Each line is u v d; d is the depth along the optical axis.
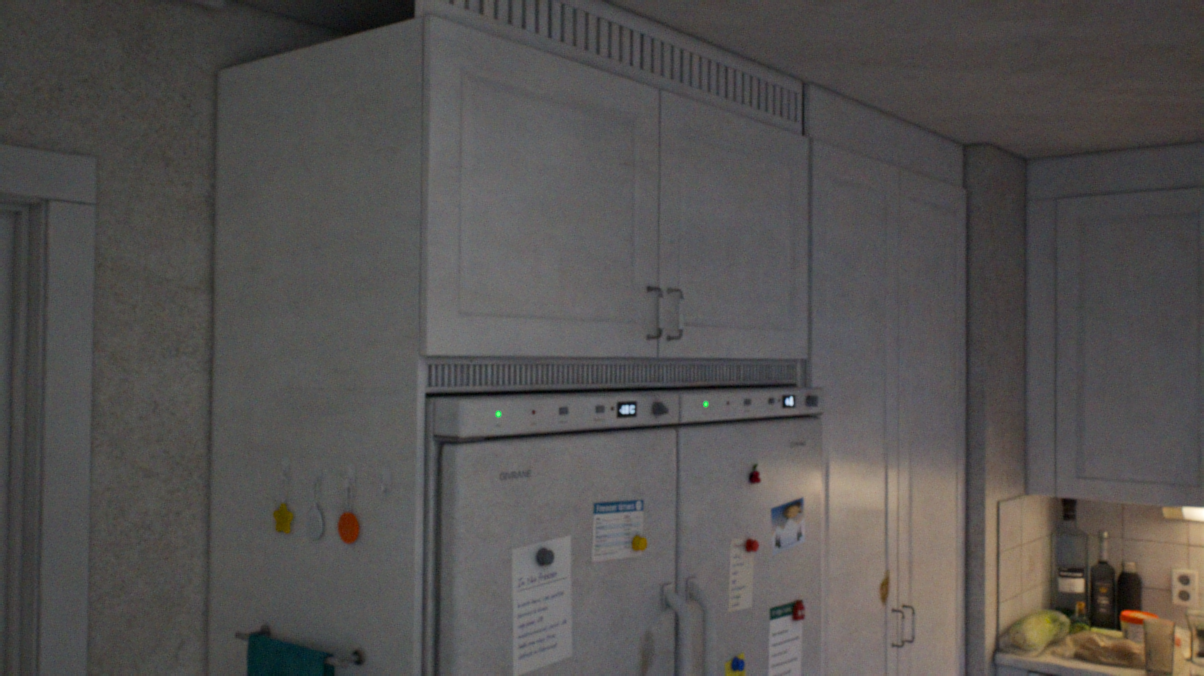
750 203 2.540
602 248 2.124
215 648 2.120
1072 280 3.705
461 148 1.844
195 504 2.122
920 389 3.269
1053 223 3.752
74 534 1.931
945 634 3.403
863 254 2.984
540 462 1.902
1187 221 3.495
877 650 3.036
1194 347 3.477
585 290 2.084
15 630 1.909
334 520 1.909
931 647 3.320
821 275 2.801
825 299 2.817
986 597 3.505
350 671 1.874
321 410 1.938
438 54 1.800
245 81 2.102
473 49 1.861
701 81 2.427
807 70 2.673
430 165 1.786
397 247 1.825
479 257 1.869
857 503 2.948
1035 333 3.781
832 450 2.841
